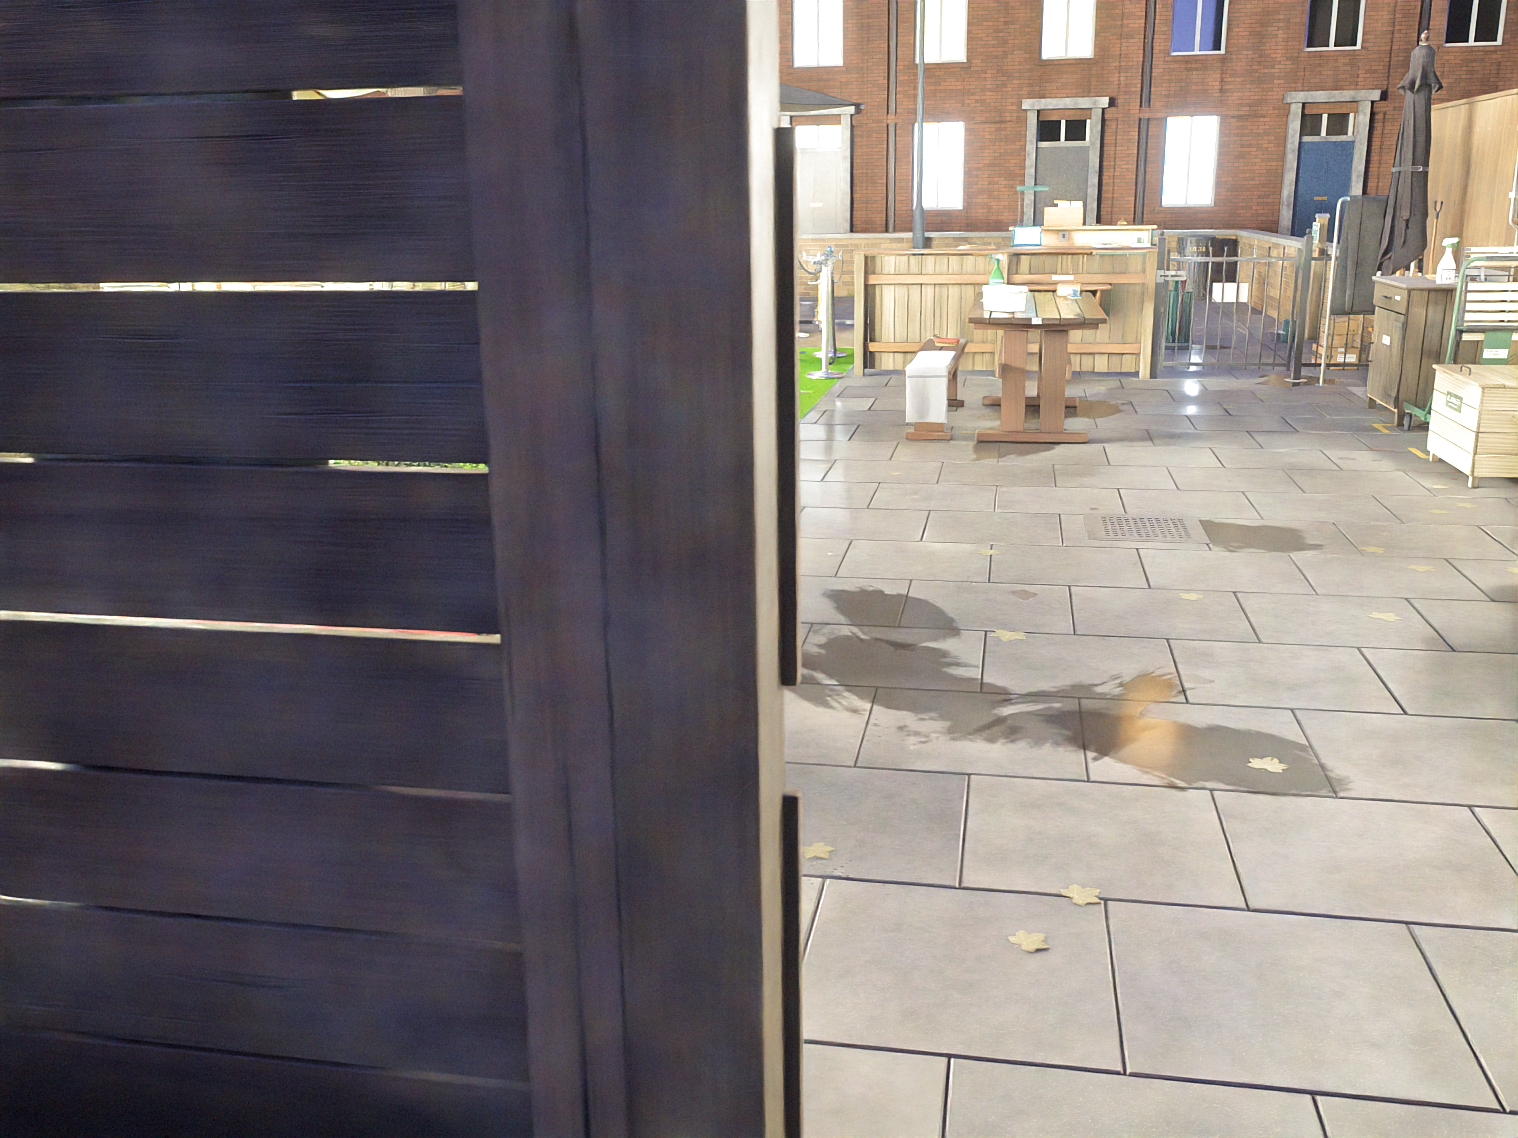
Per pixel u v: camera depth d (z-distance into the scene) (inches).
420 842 48.70
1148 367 416.88
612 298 38.23
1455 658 168.87
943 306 426.37
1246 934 107.30
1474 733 145.80
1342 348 433.94
